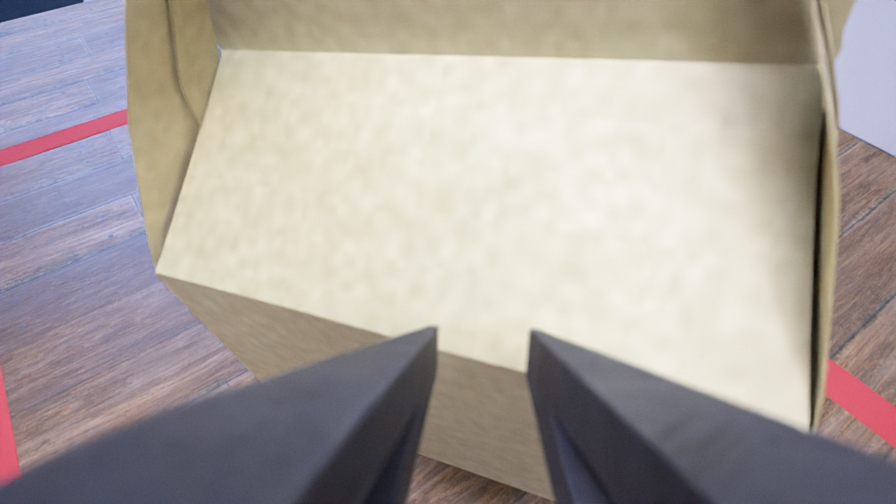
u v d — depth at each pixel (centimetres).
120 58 53.2
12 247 36.6
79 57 53.3
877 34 40.8
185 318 32.8
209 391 29.6
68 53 53.8
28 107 47.6
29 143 44.1
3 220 38.3
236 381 30.0
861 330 32.4
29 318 32.8
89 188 40.6
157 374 30.3
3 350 31.3
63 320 32.7
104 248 36.6
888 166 42.6
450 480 26.5
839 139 44.9
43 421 28.5
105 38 55.9
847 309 33.4
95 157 43.0
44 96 48.8
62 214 38.7
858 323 32.7
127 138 44.7
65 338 31.8
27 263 35.7
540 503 25.8
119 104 47.9
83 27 57.5
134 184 40.9
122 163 42.5
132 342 31.7
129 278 34.9
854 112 44.4
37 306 33.4
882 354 31.3
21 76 51.0
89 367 30.6
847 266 35.7
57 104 47.9
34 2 172.5
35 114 46.9
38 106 47.7
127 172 41.8
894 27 39.7
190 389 29.7
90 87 49.7
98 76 51.0
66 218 38.5
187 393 29.6
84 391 29.6
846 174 41.9
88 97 48.7
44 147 43.8
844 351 31.4
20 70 51.7
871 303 33.7
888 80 41.5
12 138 44.6
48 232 37.5
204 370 30.5
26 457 27.2
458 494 26.1
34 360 30.9
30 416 28.6
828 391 29.7
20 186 40.7
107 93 49.1
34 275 35.0
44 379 30.1
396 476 7.2
